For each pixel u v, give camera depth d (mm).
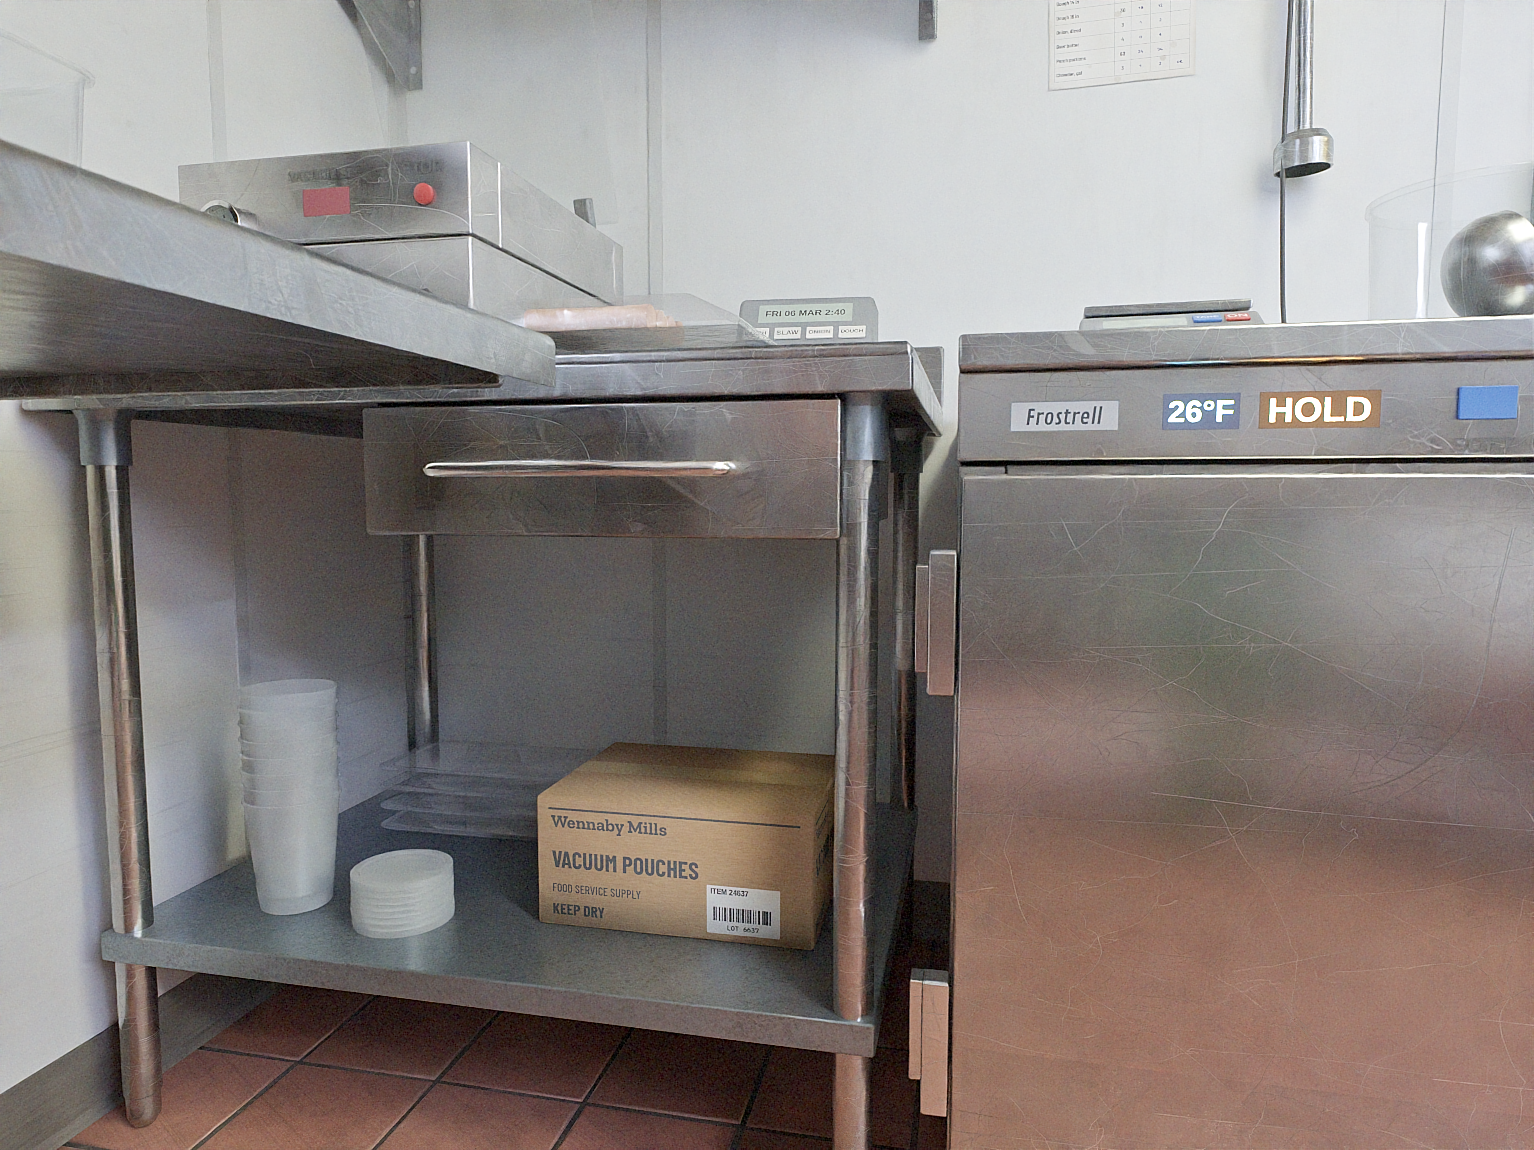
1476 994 792
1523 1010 785
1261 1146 839
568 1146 1159
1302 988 821
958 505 907
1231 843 823
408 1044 1371
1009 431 852
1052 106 1546
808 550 1692
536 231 1237
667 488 940
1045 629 842
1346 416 793
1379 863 799
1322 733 801
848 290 1640
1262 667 806
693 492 934
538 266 1245
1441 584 772
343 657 1675
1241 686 811
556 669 1815
